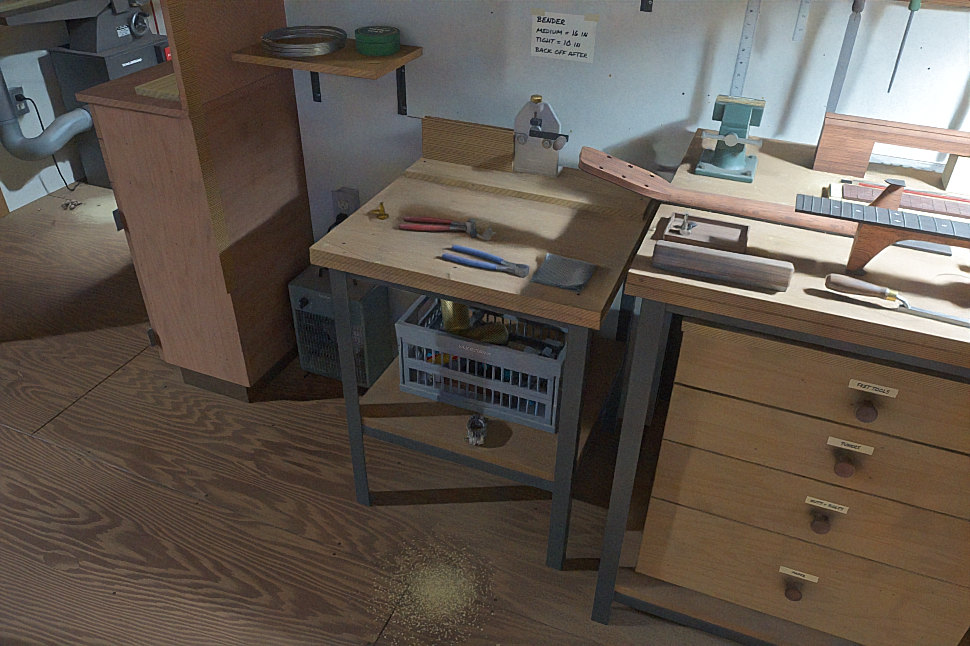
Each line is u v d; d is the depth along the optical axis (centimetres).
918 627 134.0
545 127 168.4
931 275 112.5
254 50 176.9
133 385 228.4
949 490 117.1
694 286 109.0
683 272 111.7
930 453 115.0
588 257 146.1
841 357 111.9
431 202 165.9
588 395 181.2
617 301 198.7
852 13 139.7
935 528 121.7
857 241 108.5
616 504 141.9
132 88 183.8
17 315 259.2
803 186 139.6
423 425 171.3
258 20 185.3
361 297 210.0
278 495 192.3
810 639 144.8
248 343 211.9
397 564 175.1
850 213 107.3
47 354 240.7
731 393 123.1
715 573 146.3
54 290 273.2
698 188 137.9
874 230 106.1
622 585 154.8
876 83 148.7
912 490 119.6
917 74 145.1
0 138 307.6
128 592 167.3
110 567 172.7
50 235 309.0
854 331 103.2
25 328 252.7
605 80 169.2
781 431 123.3
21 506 187.4
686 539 144.5
